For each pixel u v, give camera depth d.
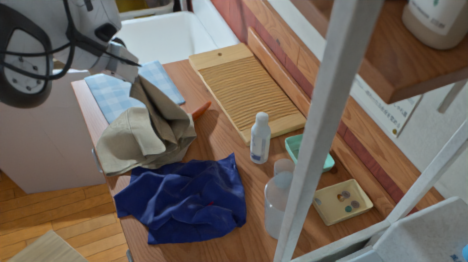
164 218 0.622
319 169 0.305
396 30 0.357
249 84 0.860
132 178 0.700
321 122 0.248
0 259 1.498
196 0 1.206
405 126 0.567
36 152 1.464
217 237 0.639
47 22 0.417
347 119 0.679
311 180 0.317
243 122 0.787
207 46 1.230
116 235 1.593
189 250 0.627
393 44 0.345
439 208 0.434
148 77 0.862
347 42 0.193
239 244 0.640
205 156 0.746
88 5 0.444
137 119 0.763
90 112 0.791
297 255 0.636
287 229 0.409
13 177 1.561
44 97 0.442
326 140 0.269
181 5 1.338
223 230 0.640
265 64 0.911
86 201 1.678
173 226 0.647
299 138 0.772
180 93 0.846
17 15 0.385
